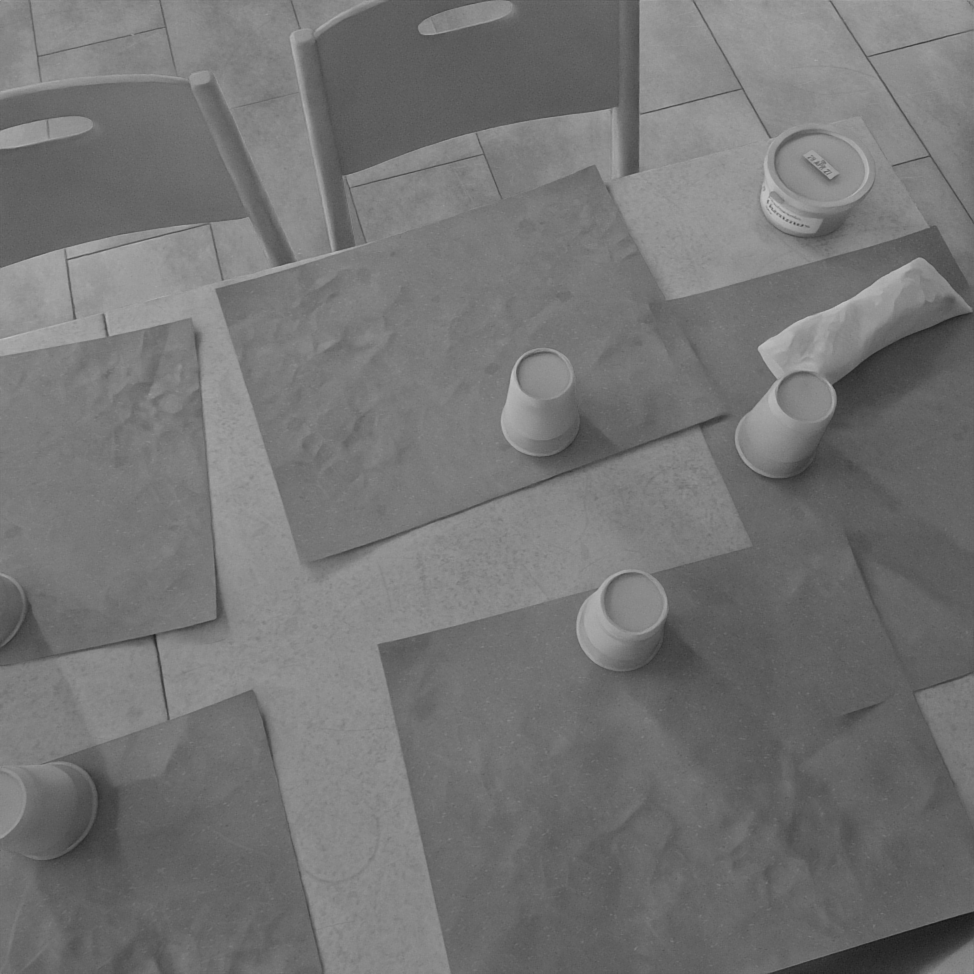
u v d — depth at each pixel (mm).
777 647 698
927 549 728
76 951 628
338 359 810
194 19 2039
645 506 749
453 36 1010
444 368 803
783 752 668
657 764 667
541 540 740
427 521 747
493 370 802
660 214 867
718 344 808
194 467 772
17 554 744
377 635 712
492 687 691
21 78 1980
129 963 624
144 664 707
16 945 630
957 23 1979
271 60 1983
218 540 746
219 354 817
